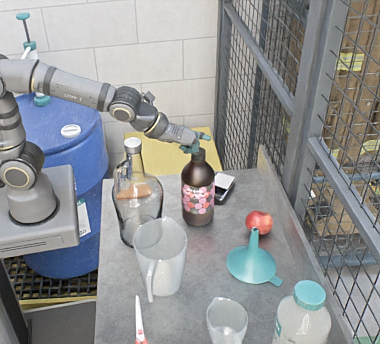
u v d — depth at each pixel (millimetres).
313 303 739
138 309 987
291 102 1111
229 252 1096
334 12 818
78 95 942
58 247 1199
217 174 1322
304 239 1000
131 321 972
